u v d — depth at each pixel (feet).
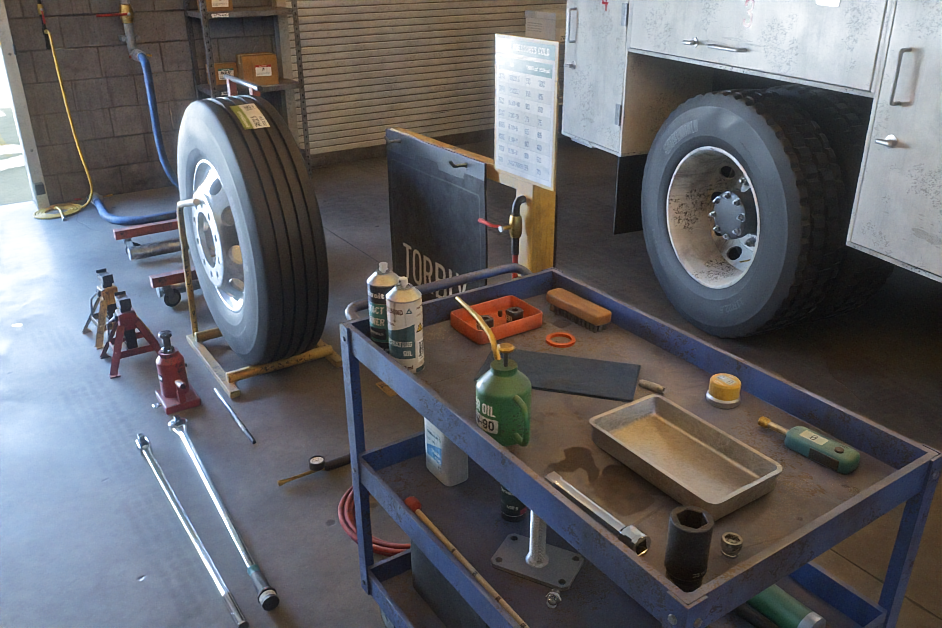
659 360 5.252
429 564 5.913
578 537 3.588
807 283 10.072
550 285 6.289
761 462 3.999
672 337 5.300
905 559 4.149
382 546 7.415
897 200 8.342
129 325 10.695
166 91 18.336
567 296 5.861
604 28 12.740
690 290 11.749
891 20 8.044
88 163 17.951
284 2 18.785
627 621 4.601
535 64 6.396
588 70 13.384
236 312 10.322
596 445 4.357
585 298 5.976
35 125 17.098
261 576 6.985
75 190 17.987
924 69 7.799
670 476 3.845
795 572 4.876
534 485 3.802
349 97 20.651
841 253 10.023
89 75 17.345
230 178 8.960
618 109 12.756
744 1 9.854
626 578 3.353
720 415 4.629
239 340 10.255
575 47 13.633
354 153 21.192
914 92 7.943
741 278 10.771
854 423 4.284
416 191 8.660
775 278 10.102
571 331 5.657
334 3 19.582
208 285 11.077
